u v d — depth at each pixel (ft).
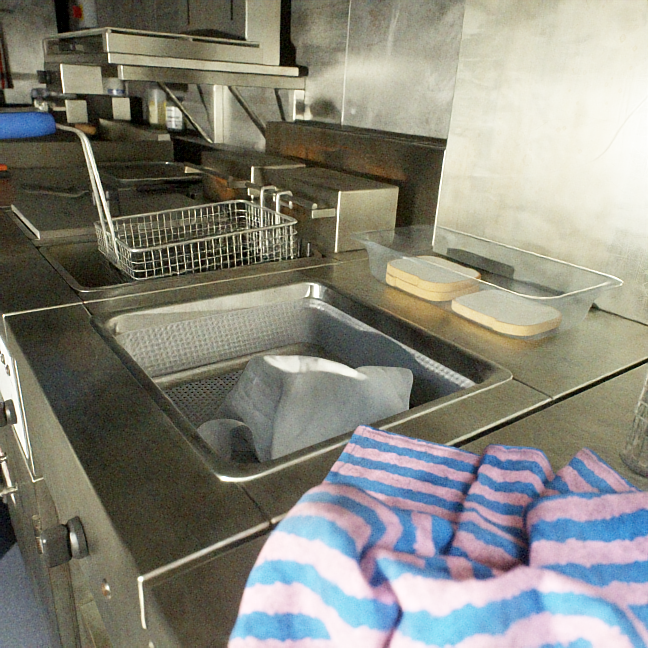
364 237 3.195
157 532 1.139
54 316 2.112
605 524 1.033
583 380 1.865
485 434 1.575
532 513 1.021
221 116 6.251
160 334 2.274
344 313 2.502
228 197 4.018
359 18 4.272
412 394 2.205
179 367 2.352
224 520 1.181
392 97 4.145
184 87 6.923
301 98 4.986
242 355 2.517
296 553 0.905
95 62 4.106
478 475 1.270
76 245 3.031
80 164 5.481
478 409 1.655
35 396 1.756
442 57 3.717
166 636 0.941
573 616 0.781
